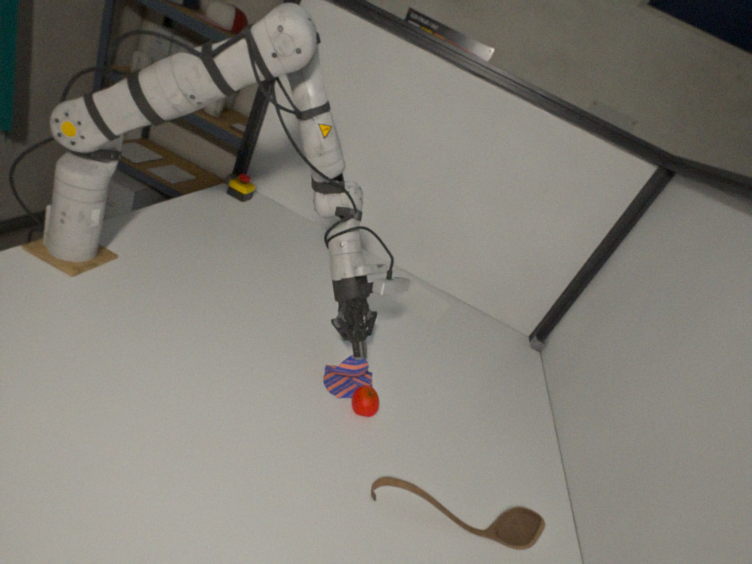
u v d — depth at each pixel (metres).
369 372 1.062
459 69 1.389
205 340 0.933
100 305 0.891
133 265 1.037
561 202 1.456
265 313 1.097
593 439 1.032
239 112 2.356
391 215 1.616
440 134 1.473
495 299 1.634
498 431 1.098
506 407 1.201
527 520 0.816
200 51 0.734
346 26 1.425
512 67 1.975
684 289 0.998
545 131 1.393
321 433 0.856
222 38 1.844
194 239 1.241
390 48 1.416
